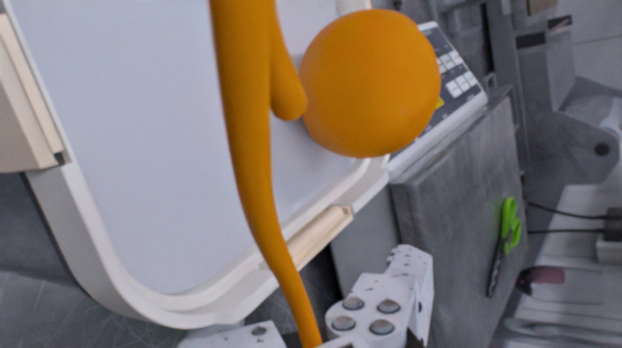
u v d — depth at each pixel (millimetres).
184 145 134
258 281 139
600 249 894
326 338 130
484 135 575
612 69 1729
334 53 146
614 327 731
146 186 124
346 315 124
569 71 1251
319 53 150
